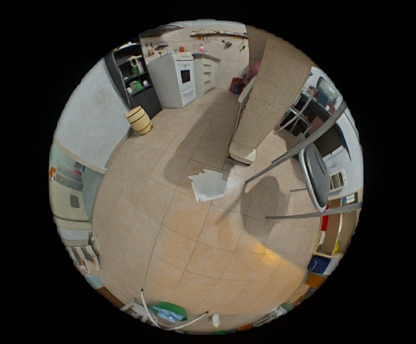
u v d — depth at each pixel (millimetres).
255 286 265
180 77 573
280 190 589
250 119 400
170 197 568
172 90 714
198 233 487
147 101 679
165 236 467
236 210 542
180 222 509
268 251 409
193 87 913
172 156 689
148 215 513
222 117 911
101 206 482
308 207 507
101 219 428
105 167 603
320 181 139
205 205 554
